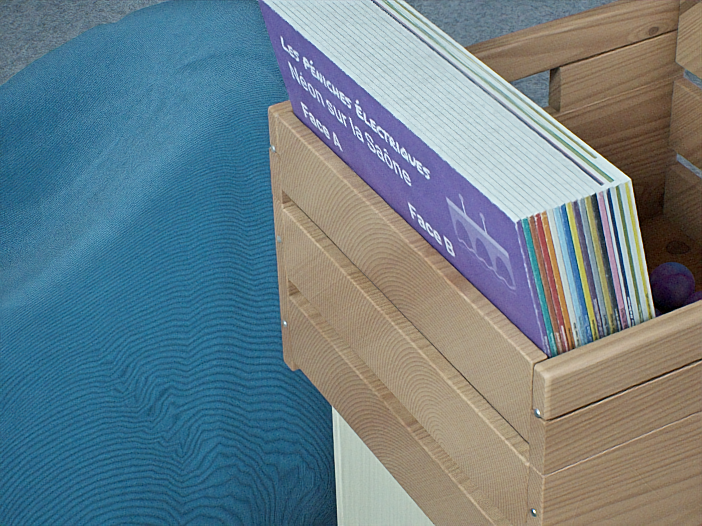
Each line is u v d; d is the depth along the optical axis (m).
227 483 1.635
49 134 1.833
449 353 1.130
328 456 1.683
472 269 1.084
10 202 1.829
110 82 1.803
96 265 1.605
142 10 1.839
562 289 1.021
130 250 1.600
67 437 1.590
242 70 1.676
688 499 1.151
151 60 1.770
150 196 1.616
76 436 1.591
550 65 1.368
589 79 1.396
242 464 1.634
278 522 1.694
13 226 1.813
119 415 1.597
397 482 1.349
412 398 1.204
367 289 1.227
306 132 1.244
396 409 1.245
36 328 1.599
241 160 1.623
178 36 1.762
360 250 1.205
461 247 1.082
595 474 1.090
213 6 1.778
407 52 1.128
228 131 1.633
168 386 1.595
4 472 1.595
